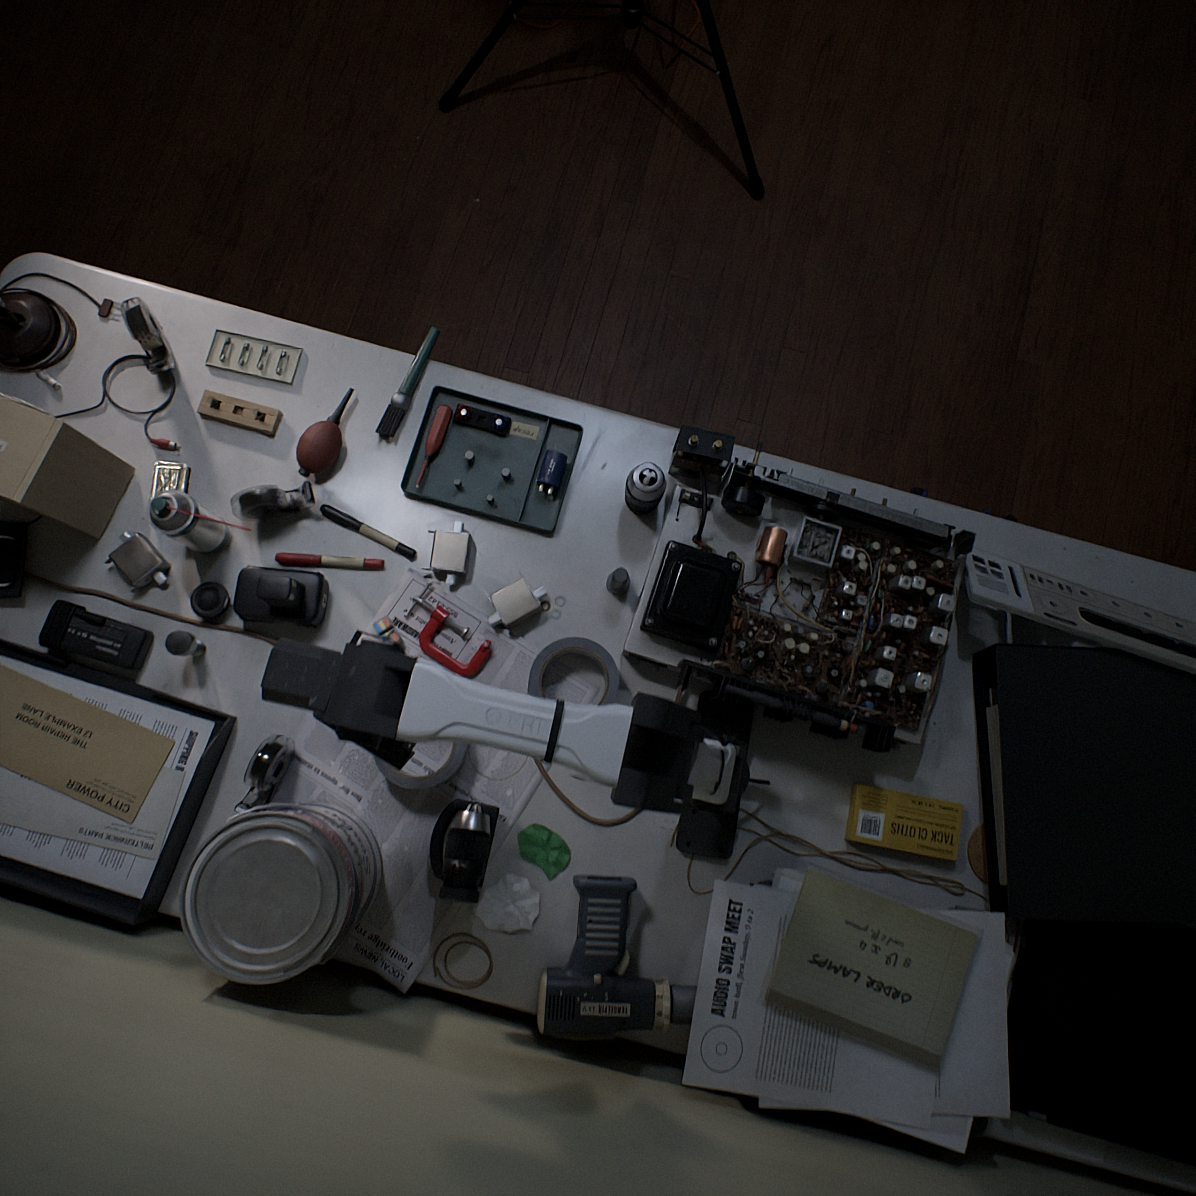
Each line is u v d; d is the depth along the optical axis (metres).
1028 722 1.166
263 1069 0.829
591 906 1.117
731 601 1.165
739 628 1.165
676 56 2.245
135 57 2.159
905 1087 1.064
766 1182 0.884
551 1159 0.807
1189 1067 1.148
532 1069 1.015
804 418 2.093
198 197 2.104
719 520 1.215
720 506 1.218
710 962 1.075
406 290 2.093
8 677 1.167
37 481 1.050
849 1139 1.071
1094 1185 1.149
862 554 1.192
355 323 2.071
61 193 2.087
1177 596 1.290
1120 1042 1.149
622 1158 0.849
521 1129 0.852
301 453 1.210
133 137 2.122
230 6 2.198
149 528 1.223
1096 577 1.288
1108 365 2.162
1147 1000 1.160
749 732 1.207
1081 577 1.286
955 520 1.291
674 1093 1.064
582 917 1.116
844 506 1.184
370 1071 0.890
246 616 1.169
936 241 2.194
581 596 1.240
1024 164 2.247
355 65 2.189
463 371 1.289
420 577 1.232
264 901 0.972
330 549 1.232
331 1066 0.876
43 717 1.160
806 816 1.204
